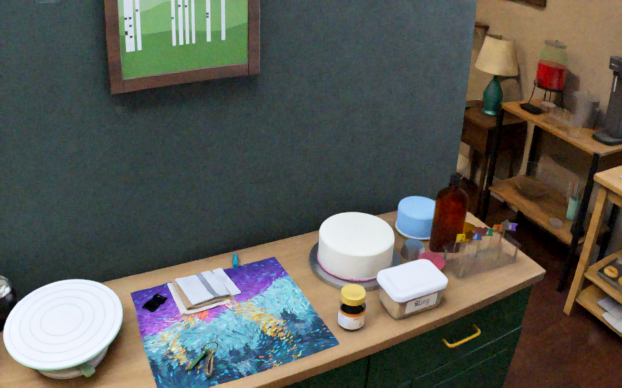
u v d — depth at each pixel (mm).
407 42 1393
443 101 1541
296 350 1091
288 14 1206
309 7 1222
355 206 1547
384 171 1544
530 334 2389
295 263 1370
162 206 1261
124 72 1066
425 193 1663
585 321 2455
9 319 994
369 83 1392
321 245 1323
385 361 1184
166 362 1040
